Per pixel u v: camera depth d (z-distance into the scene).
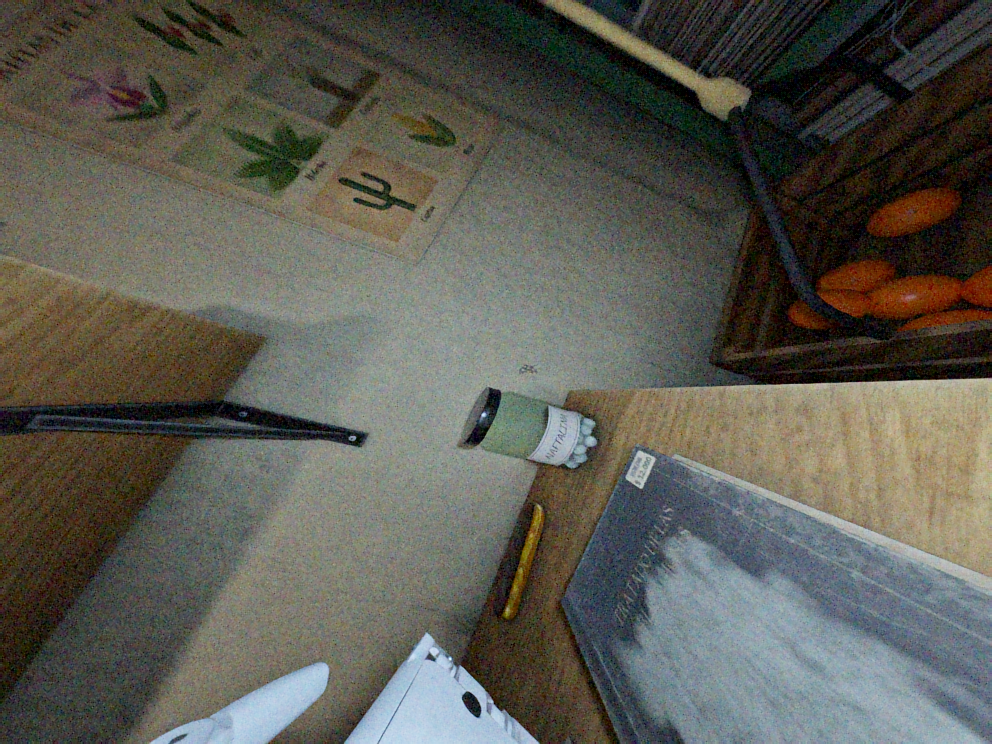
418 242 0.384
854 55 0.388
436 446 0.353
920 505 0.091
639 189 0.503
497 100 0.458
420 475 0.343
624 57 0.547
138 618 0.264
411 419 0.350
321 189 0.364
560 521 0.269
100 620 0.258
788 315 0.426
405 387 0.354
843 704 0.069
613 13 0.529
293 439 0.317
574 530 0.244
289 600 0.294
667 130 0.545
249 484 0.301
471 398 0.373
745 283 0.427
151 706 0.258
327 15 0.407
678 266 0.498
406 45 0.432
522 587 0.269
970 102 0.309
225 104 0.351
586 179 0.477
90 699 0.249
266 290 0.333
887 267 0.388
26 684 0.242
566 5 0.207
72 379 0.176
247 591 0.287
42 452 0.179
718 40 0.384
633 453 0.176
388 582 0.318
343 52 0.401
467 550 0.343
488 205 0.424
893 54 0.359
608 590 0.145
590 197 0.473
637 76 0.426
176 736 0.058
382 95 0.405
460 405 0.368
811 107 0.429
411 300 0.373
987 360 0.231
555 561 0.248
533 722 0.189
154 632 0.266
